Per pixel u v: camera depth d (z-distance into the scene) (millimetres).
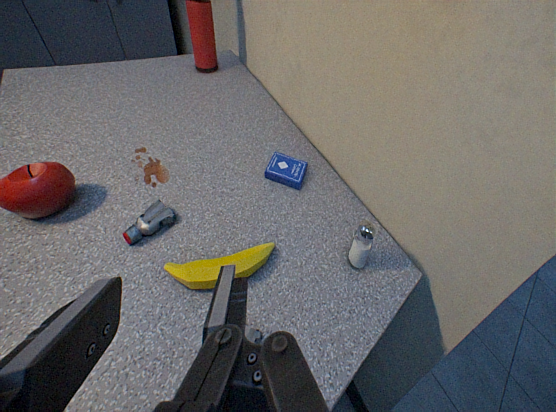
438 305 480
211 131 644
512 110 313
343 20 504
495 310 1243
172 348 332
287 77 739
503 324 1204
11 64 1319
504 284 372
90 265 385
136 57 1615
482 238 381
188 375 67
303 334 367
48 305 347
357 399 854
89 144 544
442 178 409
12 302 346
